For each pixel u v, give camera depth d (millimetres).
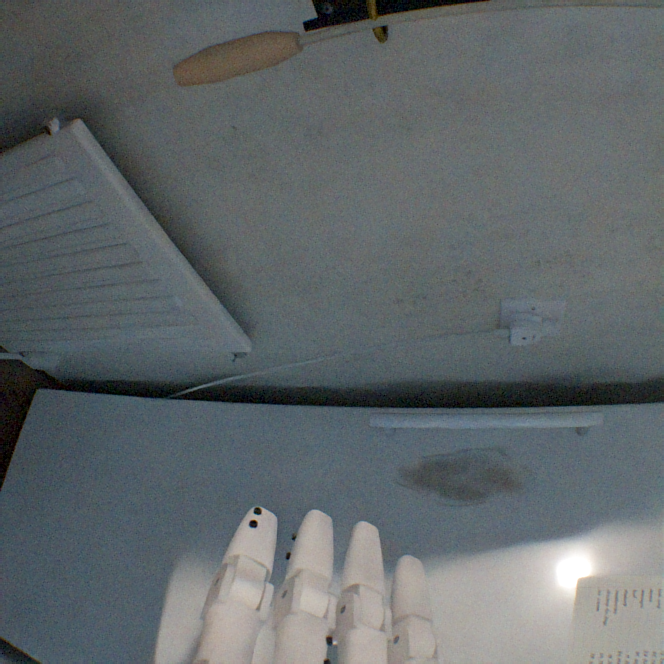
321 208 491
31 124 427
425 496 659
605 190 396
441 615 556
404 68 338
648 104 308
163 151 449
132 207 438
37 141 373
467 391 810
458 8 239
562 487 600
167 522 753
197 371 921
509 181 416
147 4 310
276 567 661
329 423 772
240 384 940
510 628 517
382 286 591
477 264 525
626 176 376
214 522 731
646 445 585
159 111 405
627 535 529
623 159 361
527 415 618
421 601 138
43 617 702
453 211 463
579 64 299
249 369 870
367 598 129
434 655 120
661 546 501
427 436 709
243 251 573
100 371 1030
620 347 616
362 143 411
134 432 881
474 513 622
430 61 329
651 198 388
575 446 625
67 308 635
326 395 917
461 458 673
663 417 596
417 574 150
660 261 455
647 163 357
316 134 410
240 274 616
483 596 554
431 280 564
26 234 490
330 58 341
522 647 497
